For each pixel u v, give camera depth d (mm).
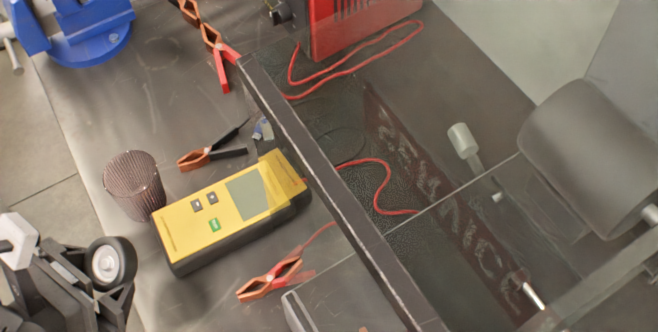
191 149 964
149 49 1086
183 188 924
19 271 517
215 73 1050
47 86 1044
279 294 828
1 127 2140
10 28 1006
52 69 1066
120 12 1070
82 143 976
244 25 1113
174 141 973
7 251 498
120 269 623
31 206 1958
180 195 918
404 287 300
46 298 571
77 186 1996
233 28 1109
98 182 934
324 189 332
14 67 965
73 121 1001
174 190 923
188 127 988
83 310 573
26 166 2045
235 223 841
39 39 1000
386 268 306
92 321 577
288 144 355
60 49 1064
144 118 1000
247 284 817
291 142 350
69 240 1888
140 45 1092
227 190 870
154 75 1052
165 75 1051
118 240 634
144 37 1103
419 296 297
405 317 296
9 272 524
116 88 1038
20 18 954
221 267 852
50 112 2171
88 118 1003
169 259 818
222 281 840
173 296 830
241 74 386
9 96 2218
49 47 1022
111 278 634
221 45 1050
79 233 1900
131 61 1071
